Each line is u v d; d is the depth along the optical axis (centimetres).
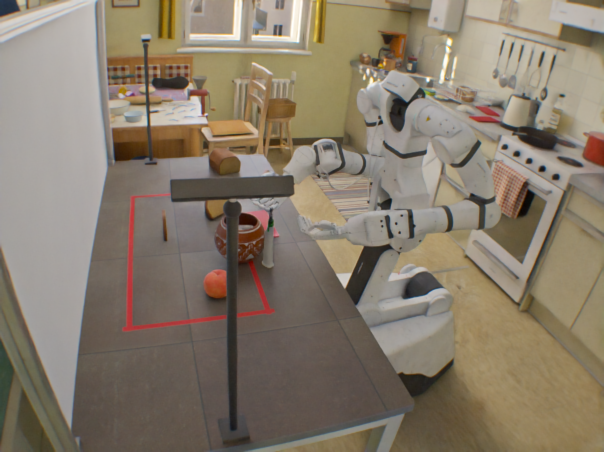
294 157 144.2
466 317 239.7
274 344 111.9
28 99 74.4
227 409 93.0
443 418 179.0
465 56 350.5
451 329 185.8
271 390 99.0
